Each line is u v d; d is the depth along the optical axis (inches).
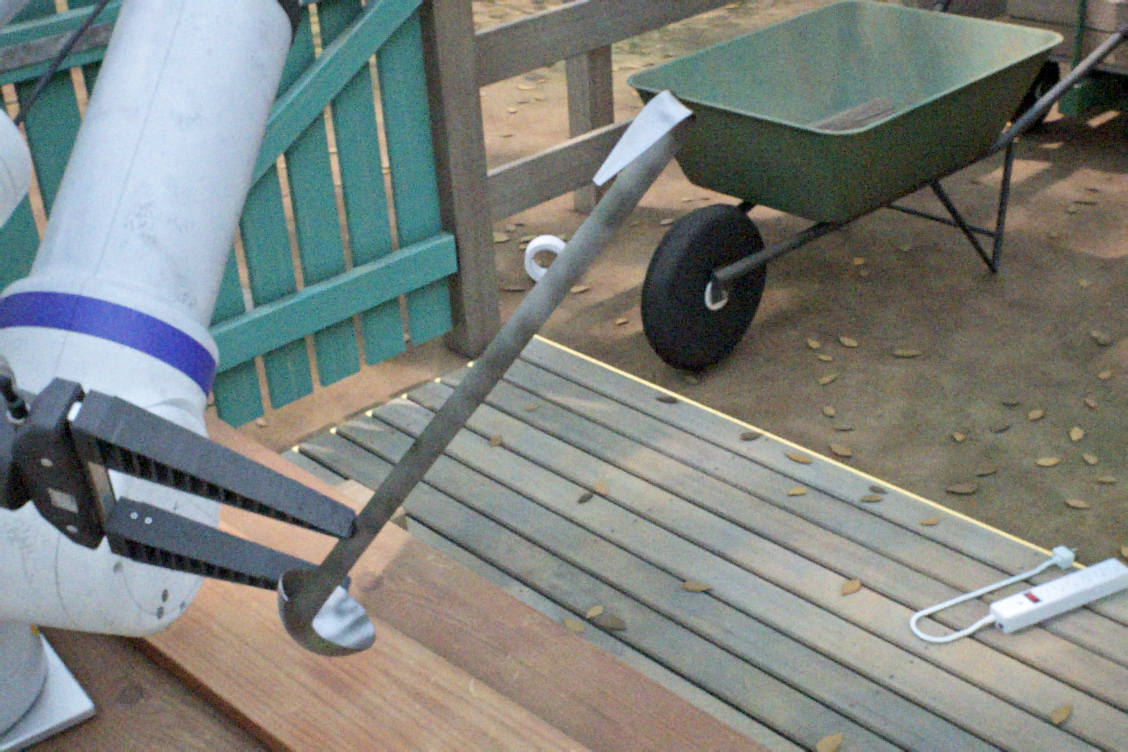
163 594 38.85
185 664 45.37
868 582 98.26
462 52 118.52
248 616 47.33
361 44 111.45
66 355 38.25
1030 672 89.42
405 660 44.91
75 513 30.07
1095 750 83.33
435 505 109.60
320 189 114.63
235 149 43.01
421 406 123.92
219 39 43.12
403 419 121.38
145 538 31.19
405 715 42.71
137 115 41.66
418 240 123.32
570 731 42.80
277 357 116.76
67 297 38.85
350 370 122.51
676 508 107.39
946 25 137.14
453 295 128.41
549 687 44.56
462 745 41.47
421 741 41.71
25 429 27.13
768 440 115.01
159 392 39.13
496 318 130.68
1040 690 87.96
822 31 141.89
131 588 37.30
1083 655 90.47
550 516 107.45
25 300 39.16
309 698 43.63
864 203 120.07
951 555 100.39
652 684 44.40
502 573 101.61
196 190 41.64
